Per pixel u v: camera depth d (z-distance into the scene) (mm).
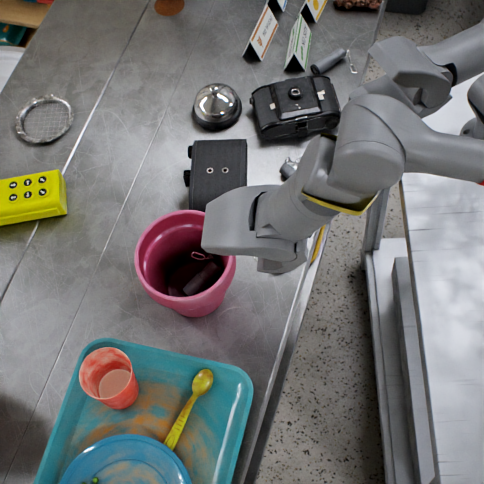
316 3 1354
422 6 2523
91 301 1131
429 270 1183
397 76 920
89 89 1334
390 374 1810
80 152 1268
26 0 2308
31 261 1174
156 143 1263
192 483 984
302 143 1236
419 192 1253
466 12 2549
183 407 1035
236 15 1390
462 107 1330
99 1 1441
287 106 1206
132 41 1381
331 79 1296
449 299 1156
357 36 1338
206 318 1101
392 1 2527
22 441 1035
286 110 1202
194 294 1089
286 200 785
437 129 1312
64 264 1166
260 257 955
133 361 1073
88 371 1001
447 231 1213
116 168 1245
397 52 939
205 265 1130
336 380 1968
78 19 1423
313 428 1913
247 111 1278
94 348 1076
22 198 1178
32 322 1123
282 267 900
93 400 1051
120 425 1030
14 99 1340
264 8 1388
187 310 1045
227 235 869
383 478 1836
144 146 1262
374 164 650
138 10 1419
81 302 1132
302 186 725
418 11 2542
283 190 794
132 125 1286
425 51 986
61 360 1089
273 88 1230
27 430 1042
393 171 655
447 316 1143
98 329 1108
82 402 1050
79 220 1203
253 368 1057
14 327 1121
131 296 1129
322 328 2042
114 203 1212
